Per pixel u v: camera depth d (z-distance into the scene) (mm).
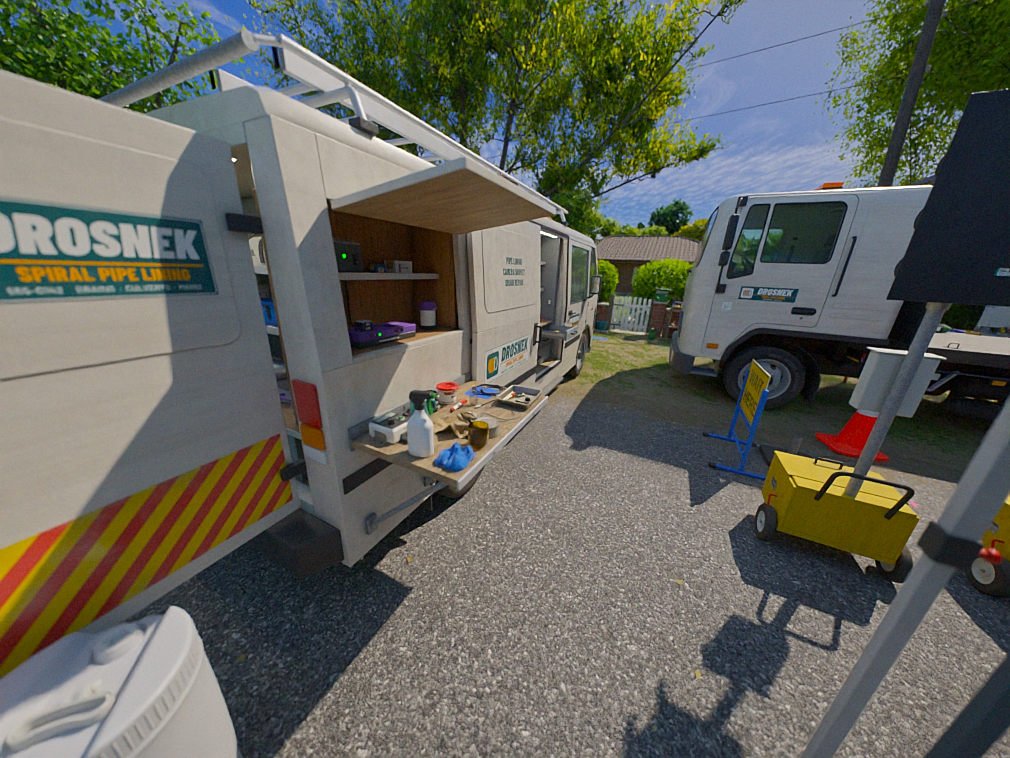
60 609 784
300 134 948
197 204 883
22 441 695
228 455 1060
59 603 781
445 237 1728
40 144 652
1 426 668
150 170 793
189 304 903
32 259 665
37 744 618
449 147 1846
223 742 853
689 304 4082
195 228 887
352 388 1208
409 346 1444
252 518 1165
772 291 3564
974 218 1266
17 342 666
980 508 605
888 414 1567
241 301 1019
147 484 891
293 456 1535
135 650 771
